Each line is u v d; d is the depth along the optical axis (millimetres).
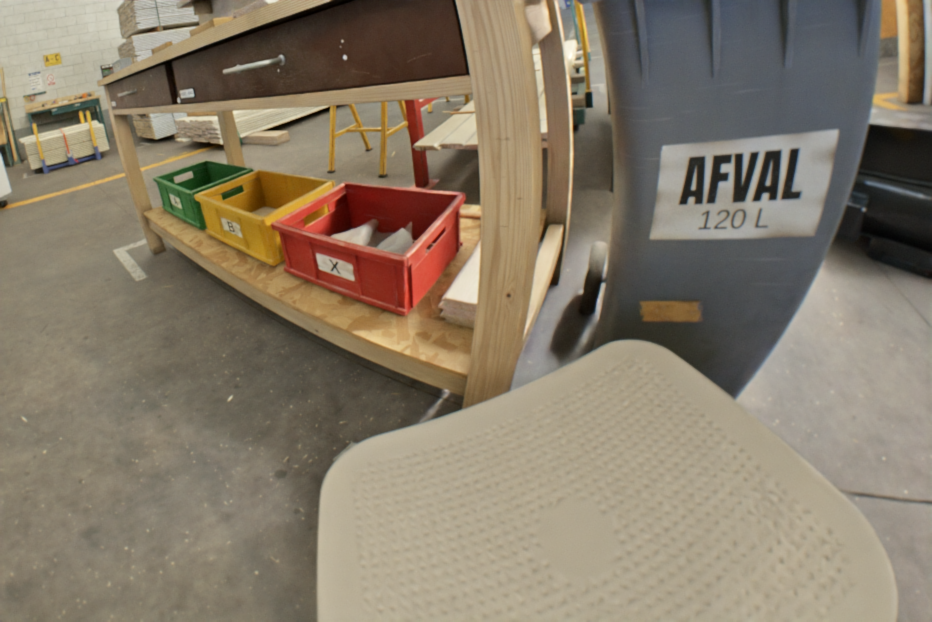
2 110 5514
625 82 295
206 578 172
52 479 337
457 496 158
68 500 294
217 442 498
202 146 4292
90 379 707
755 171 138
